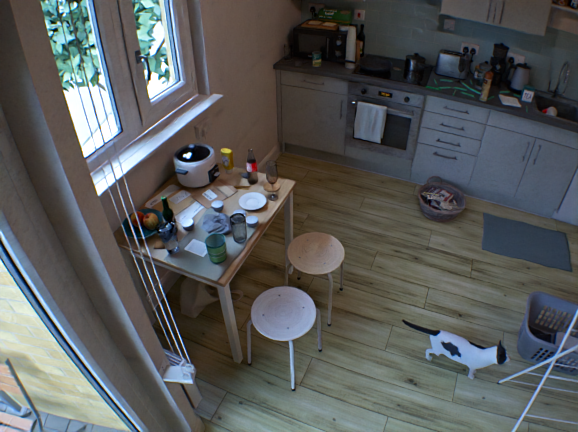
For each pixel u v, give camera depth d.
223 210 2.065
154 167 2.177
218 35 2.383
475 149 2.974
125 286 1.090
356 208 3.215
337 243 2.281
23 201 0.749
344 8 3.254
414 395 2.017
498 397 1.960
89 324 1.028
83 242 0.915
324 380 2.111
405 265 2.741
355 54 3.191
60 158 0.760
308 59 3.304
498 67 2.805
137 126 2.080
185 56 2.257
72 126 0.795
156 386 1.417
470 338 2.270
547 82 2.884
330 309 2.286
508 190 3.052
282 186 2.214
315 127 3.473
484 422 1.859
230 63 2.610
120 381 1.202
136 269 2.247
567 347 2.072
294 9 3.291
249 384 2.098
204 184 2.186
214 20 2.294
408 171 3.431
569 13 2.480
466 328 2.327
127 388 1.252
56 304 0.873
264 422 1.931
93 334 1.047
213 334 2.344
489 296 2.504
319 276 2.684
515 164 2.894
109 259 0.994
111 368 1.146
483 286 2.572
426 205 3.009
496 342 2.234
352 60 3.093
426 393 2.021
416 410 1.950
